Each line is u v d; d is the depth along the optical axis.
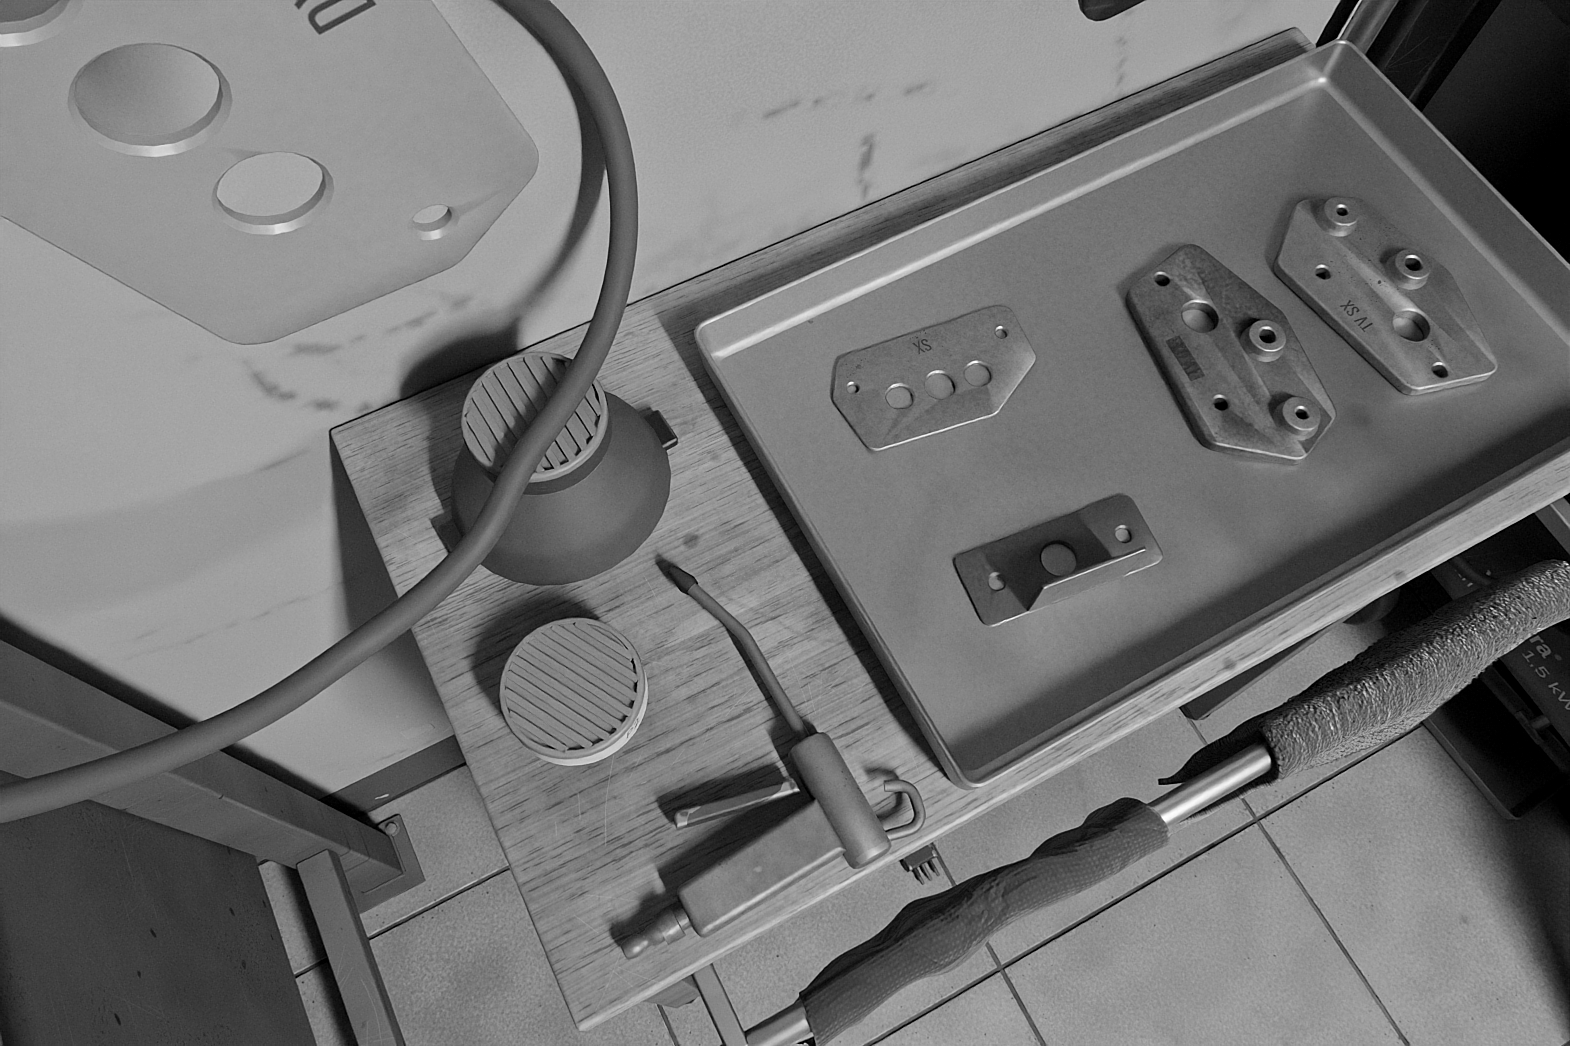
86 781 0.448
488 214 0.207
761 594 0.648
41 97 0.151
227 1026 0.806
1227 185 0.763
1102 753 1.355
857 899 1.286
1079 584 0.626
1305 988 1.254
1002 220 0.745
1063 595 0.634
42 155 0.158
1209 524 0.665
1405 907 1.290
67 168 0.162
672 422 0.691
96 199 0.168
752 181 0.683
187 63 0.452
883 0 0.607
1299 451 0.674
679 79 0.585
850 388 0.698
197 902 0.851
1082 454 0.682
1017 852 1.308
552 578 0.638
